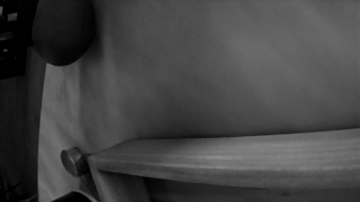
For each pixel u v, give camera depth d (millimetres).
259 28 159
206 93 193
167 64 210
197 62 192
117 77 250
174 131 220
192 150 173
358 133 121
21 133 2700
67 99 320
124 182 227
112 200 216
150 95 228
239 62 172
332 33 131
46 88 354
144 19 214
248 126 178
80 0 219
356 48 124
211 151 162
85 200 329
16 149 3030
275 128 166
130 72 237
